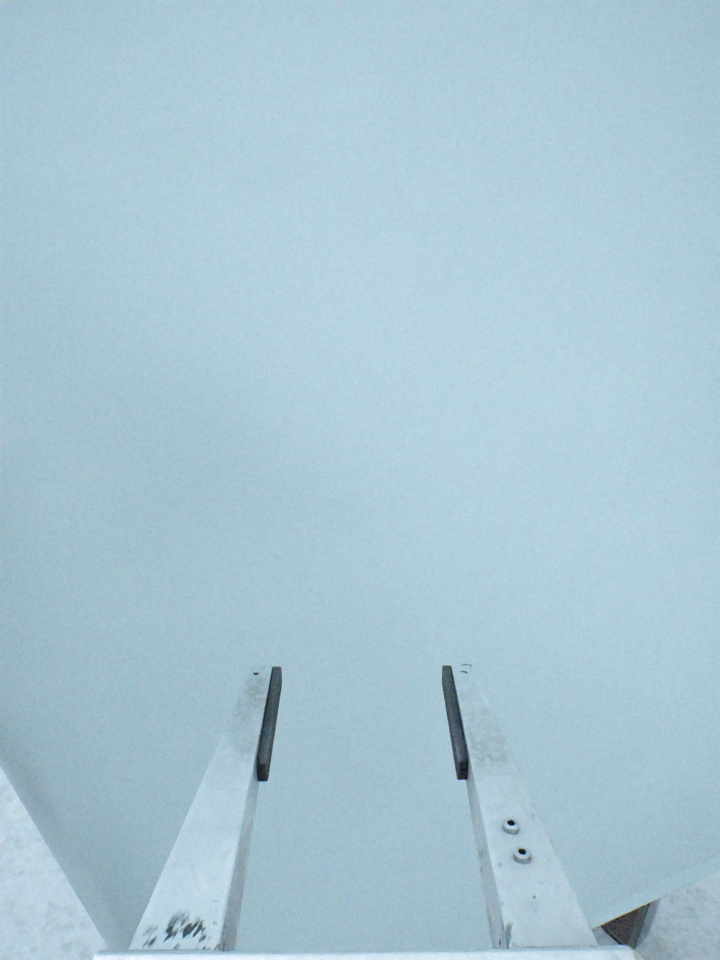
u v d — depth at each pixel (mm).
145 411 200
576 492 243
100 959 87
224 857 130
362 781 255
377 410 217
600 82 206
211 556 217
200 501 211
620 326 230
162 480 207
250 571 222
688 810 303
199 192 188
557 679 264
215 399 204
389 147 196
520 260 215
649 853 305
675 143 217
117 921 261
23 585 208
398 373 215
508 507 238
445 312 214
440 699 254
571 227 216
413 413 220
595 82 205
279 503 218
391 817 263
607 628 264
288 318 203
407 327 212
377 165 197
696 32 208
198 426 205
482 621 249
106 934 272
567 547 249
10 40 168
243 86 183
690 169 220
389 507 227
